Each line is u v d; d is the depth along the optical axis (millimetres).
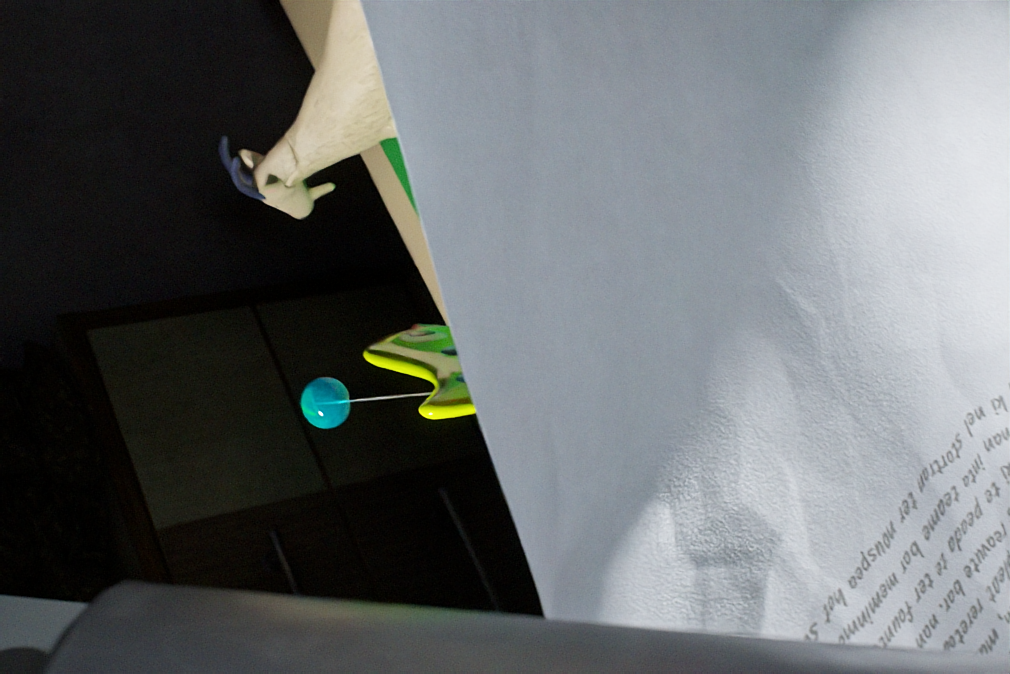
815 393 223
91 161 1022
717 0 227
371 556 1096
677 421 197
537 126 169
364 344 1234
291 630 76
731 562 203
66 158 1007
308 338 1213
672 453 196
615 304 186
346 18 390
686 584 196
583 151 182
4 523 1074
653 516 192
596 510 181
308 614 79
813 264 231
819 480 219
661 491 193
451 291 139
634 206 195
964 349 250
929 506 238
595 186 185
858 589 222
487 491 1183
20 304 1133
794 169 232
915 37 244
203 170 1093
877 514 228
